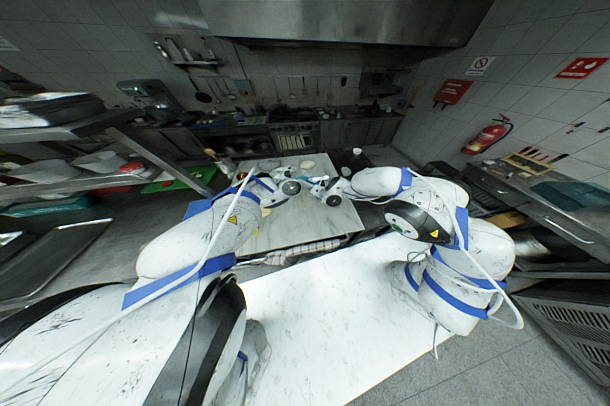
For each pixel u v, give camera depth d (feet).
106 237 2.280
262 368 1.356
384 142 9.396
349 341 1.510
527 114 3.986
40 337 0.372
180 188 3.156
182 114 6.587
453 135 5.965
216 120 6.853
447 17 4.240
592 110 3.116
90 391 0.323
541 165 3.767
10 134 1.112
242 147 8.233
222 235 0.655
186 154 7.370
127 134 1.611
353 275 1.981
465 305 0.944
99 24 4.690
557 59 3.397
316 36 3.980
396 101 8.761
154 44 4.940
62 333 0.381
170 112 5.842
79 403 0.312
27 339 0.368
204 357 0.390
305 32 3.869
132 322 0.415
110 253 2.093
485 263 0.756
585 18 3.005
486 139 4.529
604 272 2.586
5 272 1.887
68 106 1.302
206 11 3.252
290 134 7.323
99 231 2.304
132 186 3.194
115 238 2.270
